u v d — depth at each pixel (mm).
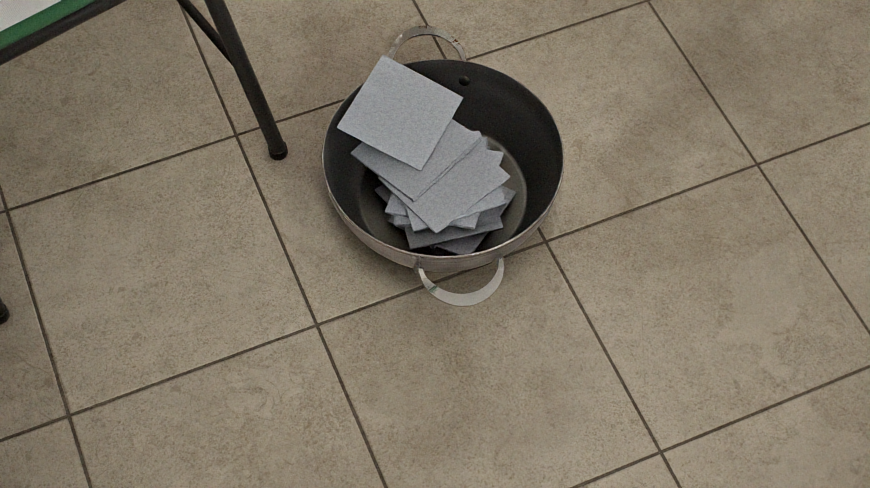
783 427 1638
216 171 1833
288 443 1622
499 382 1668
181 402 1650
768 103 1902
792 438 1631
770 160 1850
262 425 1634
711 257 1766
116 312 1716
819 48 1957
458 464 1610
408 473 1603
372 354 1687
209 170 1834
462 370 1676
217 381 1665
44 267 1750
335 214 1797
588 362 1683
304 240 1775
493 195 1724
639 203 1811
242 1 1996
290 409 1646
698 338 1702
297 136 1865
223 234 1779
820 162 1849
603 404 1653
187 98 1899
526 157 1827
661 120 1885
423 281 1637
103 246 1768
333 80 1918
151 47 1948
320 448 1619
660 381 1670
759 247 1775
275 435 1627
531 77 1924
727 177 1834
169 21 1974
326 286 1738
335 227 1786
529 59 1941
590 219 1796
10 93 1901
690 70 1933
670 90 1913
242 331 1702
